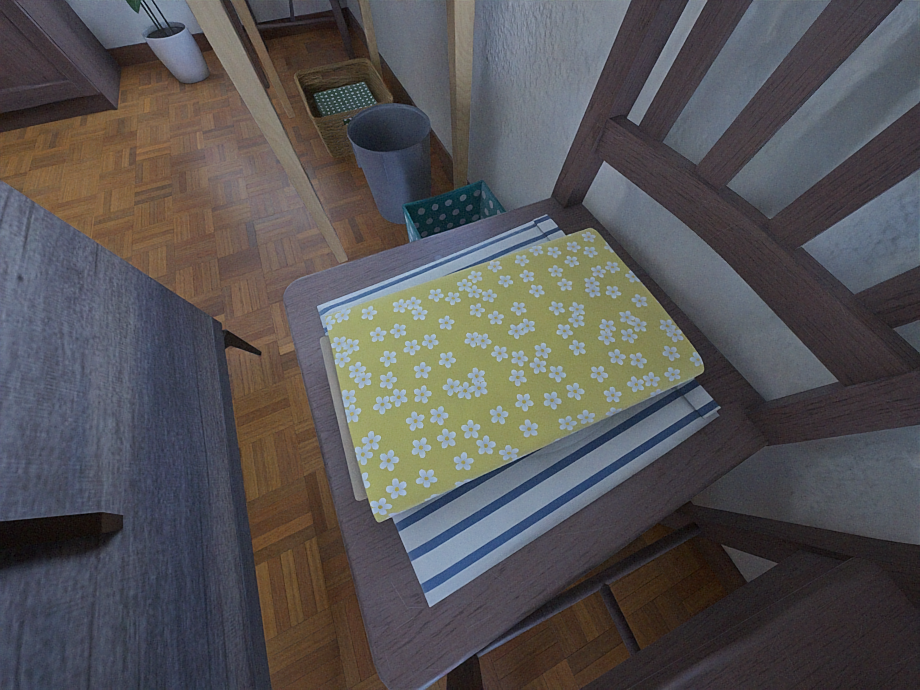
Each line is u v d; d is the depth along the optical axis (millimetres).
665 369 281
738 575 557
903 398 209
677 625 579
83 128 1297
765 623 241
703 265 411
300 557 627
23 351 312
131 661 294
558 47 495
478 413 262
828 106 261
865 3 186
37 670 237
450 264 389
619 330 297
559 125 558
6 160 1202
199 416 510
